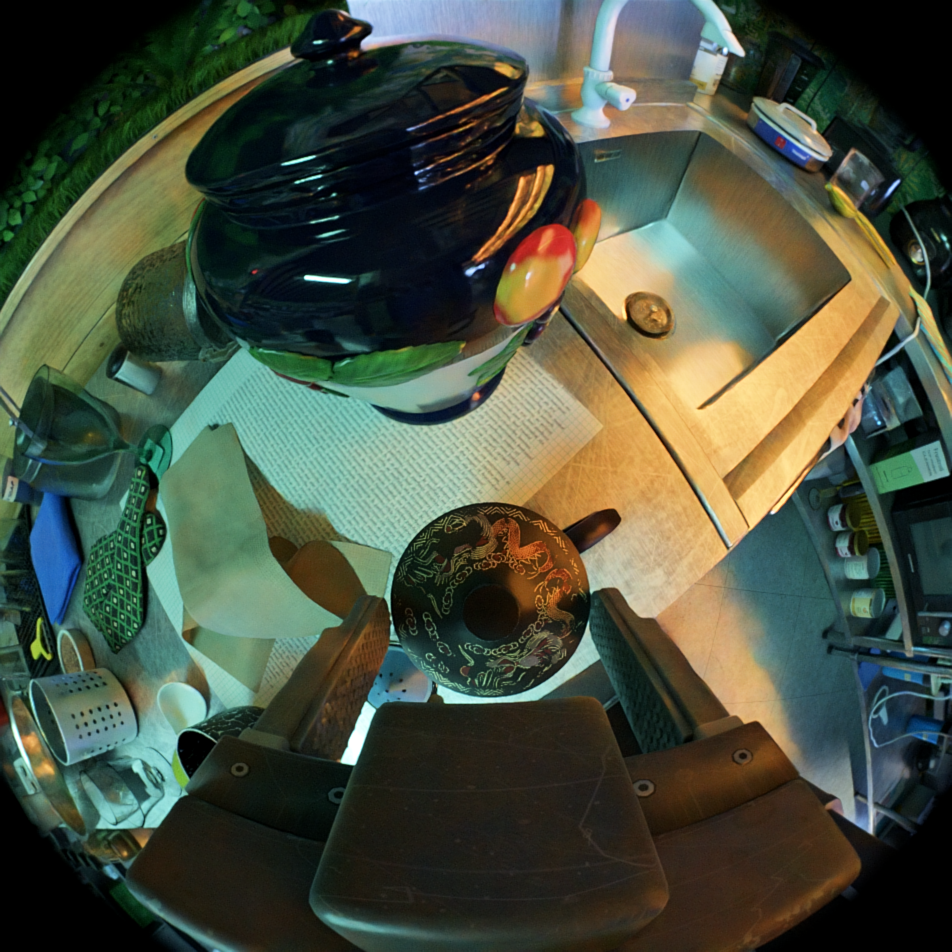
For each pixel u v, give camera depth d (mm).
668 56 308
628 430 301
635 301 632
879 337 311
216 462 299
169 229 300
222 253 102
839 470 924
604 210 573
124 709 250
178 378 332
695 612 1062
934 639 681
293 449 309
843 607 841
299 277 100
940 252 218
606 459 297
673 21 214
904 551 540
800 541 1074
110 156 142
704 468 292
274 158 68
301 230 97
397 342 125
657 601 276
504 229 105
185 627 256
